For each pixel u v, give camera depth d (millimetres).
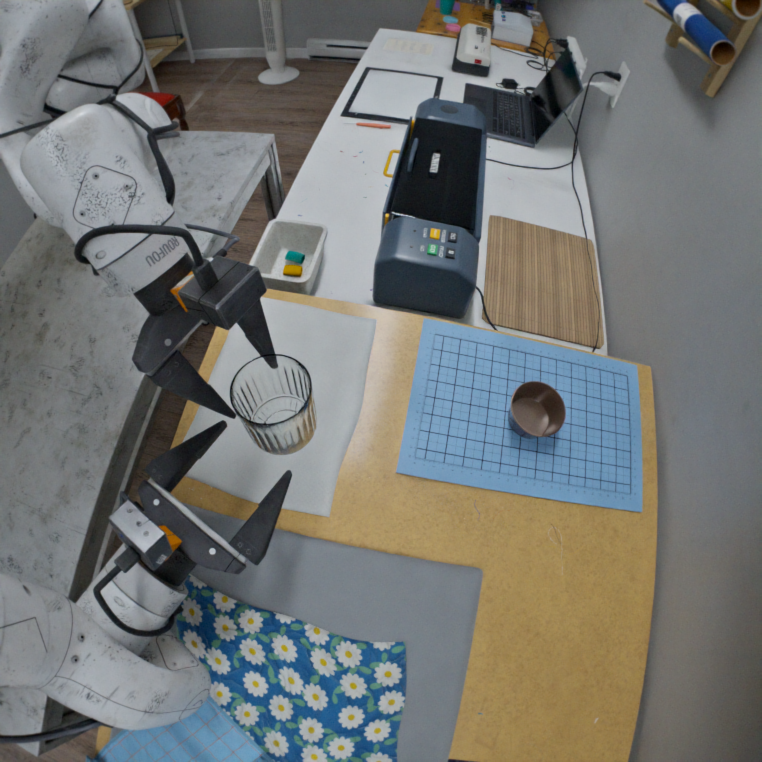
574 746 396
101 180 223
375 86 1152
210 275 252
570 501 527
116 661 257
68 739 419
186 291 259
